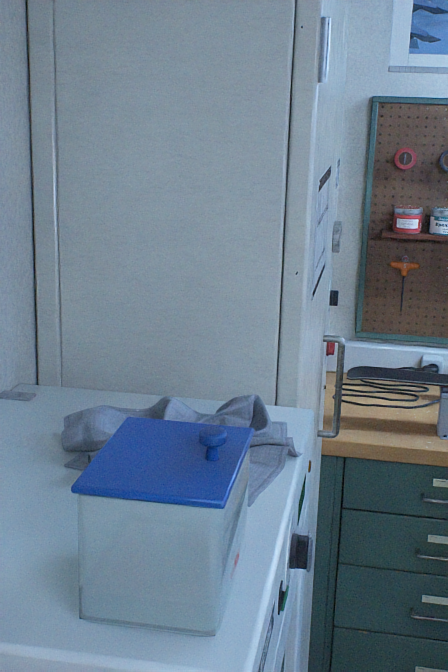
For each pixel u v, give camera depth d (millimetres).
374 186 2734
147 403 1386
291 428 1306
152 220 1432
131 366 1503
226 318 1453
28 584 890
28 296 1488
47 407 1356
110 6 1357
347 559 2448
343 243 2824
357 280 2847
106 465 833
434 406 2604
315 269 1563
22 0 1378
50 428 1277
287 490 1110
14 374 1455
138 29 1359
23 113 1412
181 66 1362
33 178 1448
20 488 1092
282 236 1407
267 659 921
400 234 2664
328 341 1985
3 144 1348
